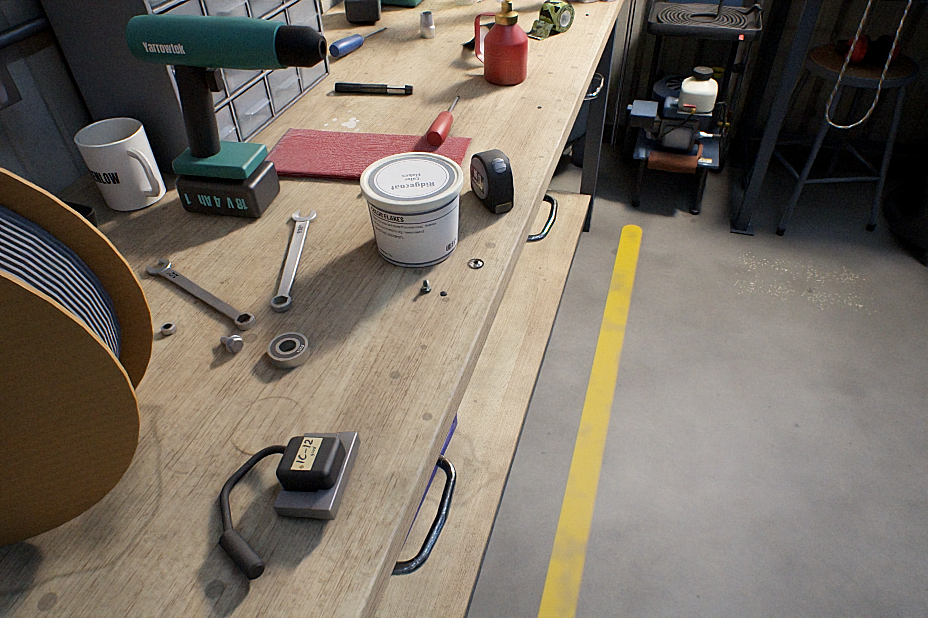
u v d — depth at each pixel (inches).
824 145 100.81
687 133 87.11
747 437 63.77
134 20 27.20
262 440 21.63
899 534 55.61
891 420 64.88
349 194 33.55
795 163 104.07
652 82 99.29
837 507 57.72
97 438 17.11
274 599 17.54
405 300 26.95
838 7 88.34
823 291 80.25
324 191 33.84
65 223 16.72
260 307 26.85
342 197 33.34
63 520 18.87
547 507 58.50
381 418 22.21
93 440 17.12
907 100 93.26
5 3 30.19
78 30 31.12
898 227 84.44
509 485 60.35
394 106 41.72
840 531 55.97
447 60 47.66
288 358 23.88
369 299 27.06
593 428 65.12
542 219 82.98
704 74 80.33
